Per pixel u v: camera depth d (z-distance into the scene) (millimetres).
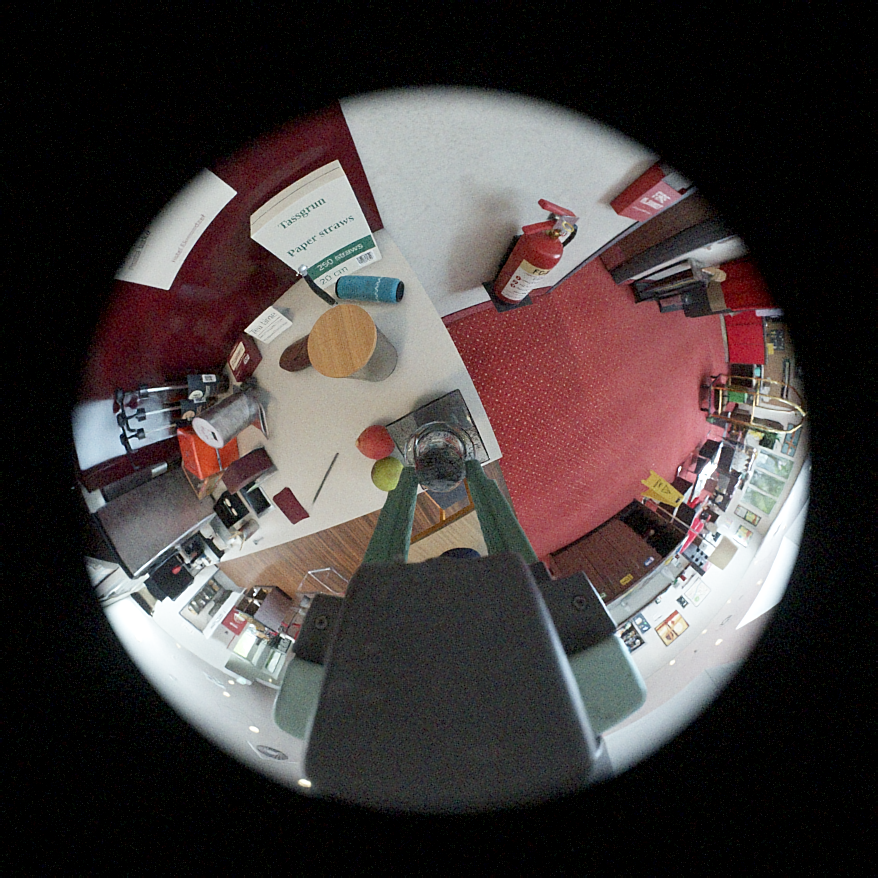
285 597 2263
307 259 158
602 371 1112
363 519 1546
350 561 1777
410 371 332
